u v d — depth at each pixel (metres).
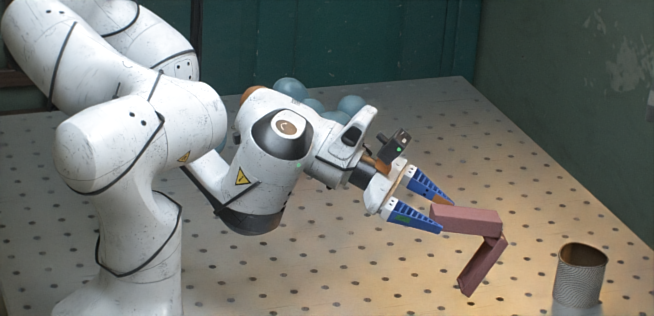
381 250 2.240
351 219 2.327
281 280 2.135
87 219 2.265
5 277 2.084
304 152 1.927
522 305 2.114
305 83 3.680
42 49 1.829
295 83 2.641
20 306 2.014
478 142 2.636
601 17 3.150
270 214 1.962
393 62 3.747
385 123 2.686
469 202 2.411
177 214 1.840
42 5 1.871
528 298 2.134
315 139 1.985
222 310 2.047
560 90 3.372
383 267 2.192
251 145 1.915
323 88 2.820
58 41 1.825
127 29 1.997
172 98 1.784
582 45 3.247
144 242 1.805
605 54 3.150
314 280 2.142
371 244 2.255
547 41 3.410
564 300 2.114
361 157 2.008
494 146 2.625
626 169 3.110
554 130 3.420
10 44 1.877
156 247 1.815
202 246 2.213
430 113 2.743
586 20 3.215
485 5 3.722
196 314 2.032
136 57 1.983
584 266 2.159
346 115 2.578
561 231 2.337
